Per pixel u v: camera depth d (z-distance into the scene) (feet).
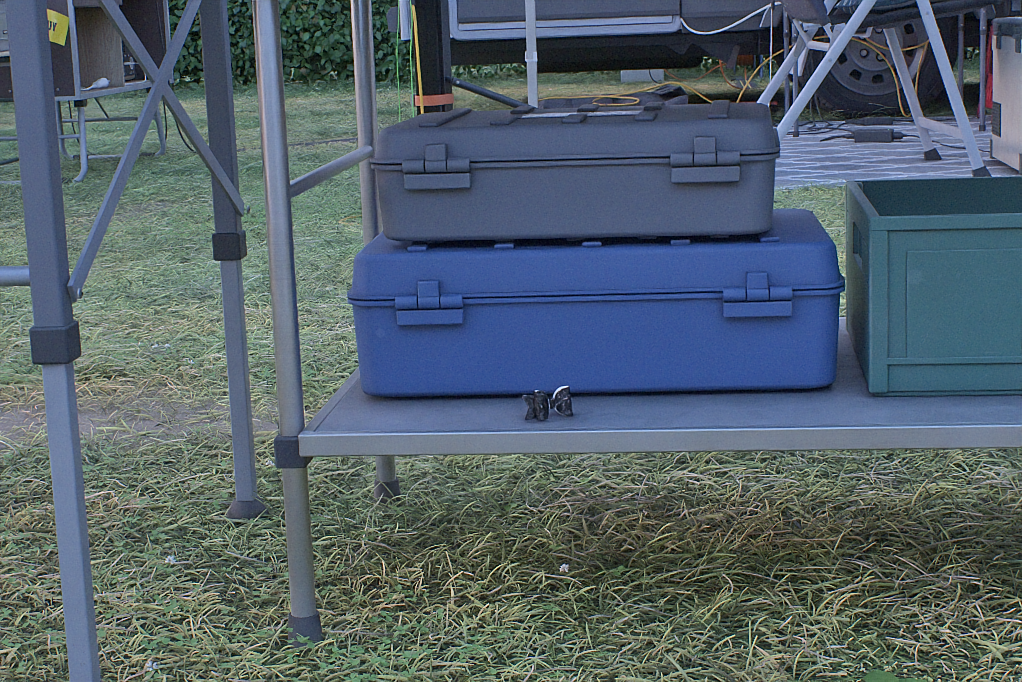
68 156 22.264
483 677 4.882
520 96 32.408
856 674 4.799
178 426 7.941
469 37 24.238
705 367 5.206
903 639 5.041
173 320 10.396
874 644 5.011
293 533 5.080
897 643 4.951
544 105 23.420
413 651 5.074
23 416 8.260
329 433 4.955
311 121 27.646
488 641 5.118
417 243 5.340
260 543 6.071
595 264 5.174
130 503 6.686
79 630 4.670
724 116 5.134
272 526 6.277
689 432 4.845
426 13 14.753
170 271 12.460
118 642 5.247
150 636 5.248
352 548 6.081
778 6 23.678
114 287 11.476
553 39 24.797
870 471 6.597
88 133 26.662
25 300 11.376
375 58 37.303
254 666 5.011
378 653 5.092
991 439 4.767
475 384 5.273
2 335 10.169
